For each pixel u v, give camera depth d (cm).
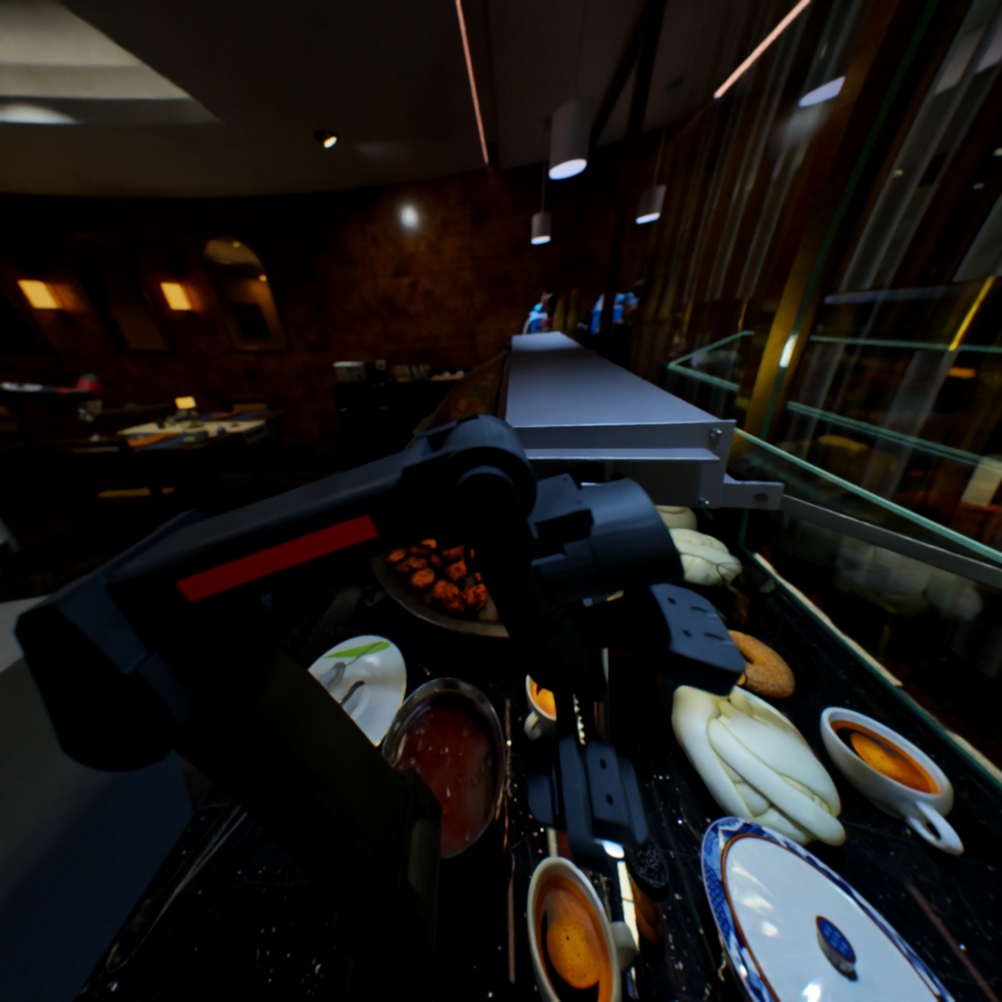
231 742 26.9
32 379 413.6
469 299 310.4
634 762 49.1
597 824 21.7
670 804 46.2
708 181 135.7
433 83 181.9
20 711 88.5
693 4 161.0
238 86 182.7
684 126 157.4
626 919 40.1
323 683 55.9
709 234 128.1
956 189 69.6
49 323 387.9
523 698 55.2
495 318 312.0
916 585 75.2
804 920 34.1
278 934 41.4
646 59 154.9
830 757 49.4
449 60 169.4
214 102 195.0
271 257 328.7
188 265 344.7
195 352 374.3
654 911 38.1
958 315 67.7
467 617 62.2
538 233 232.6
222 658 26.6
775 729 45.0
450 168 271.8
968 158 68.6
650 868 36.5
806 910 34.5
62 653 22.1
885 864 44.3
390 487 20.1
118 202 337.0
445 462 18.9
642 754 49.8
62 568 266.8
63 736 24.1
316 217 311.0
